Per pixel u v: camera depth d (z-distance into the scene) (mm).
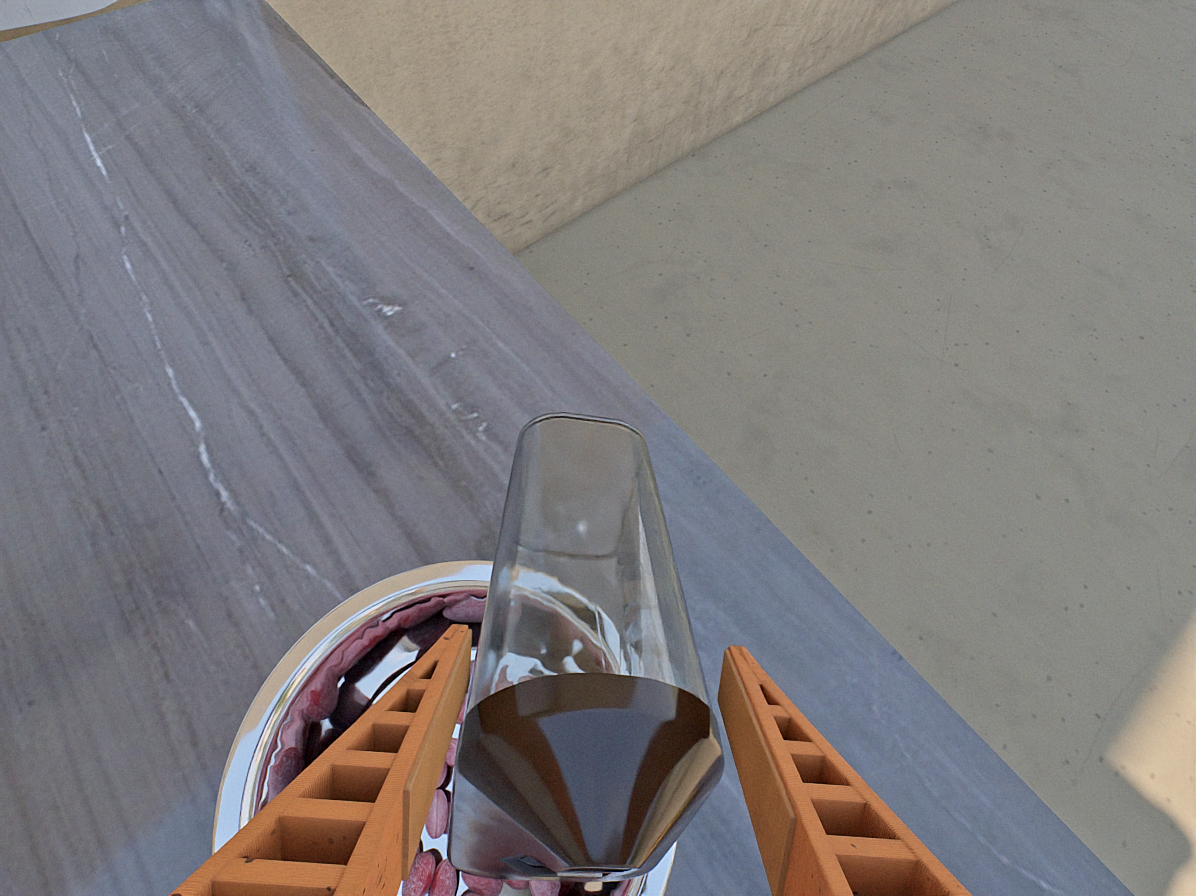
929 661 1213
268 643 383
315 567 407
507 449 456
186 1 700
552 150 1490
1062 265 1758
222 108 617
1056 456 1455
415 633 358
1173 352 1628
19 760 346
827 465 1408
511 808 137
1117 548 1352
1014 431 1481
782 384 1507
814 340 1577
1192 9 2499
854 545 1319
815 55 1996
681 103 1700
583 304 1589
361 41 1018
